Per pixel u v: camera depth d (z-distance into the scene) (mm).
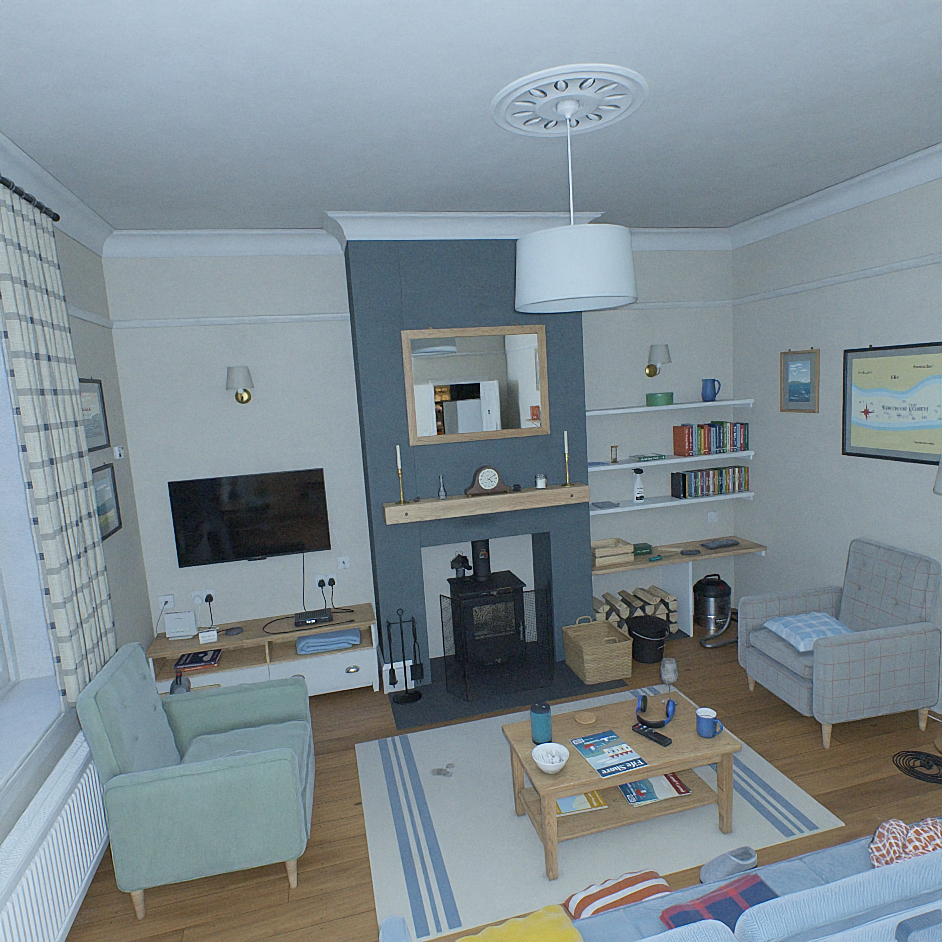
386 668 4156
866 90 2469
